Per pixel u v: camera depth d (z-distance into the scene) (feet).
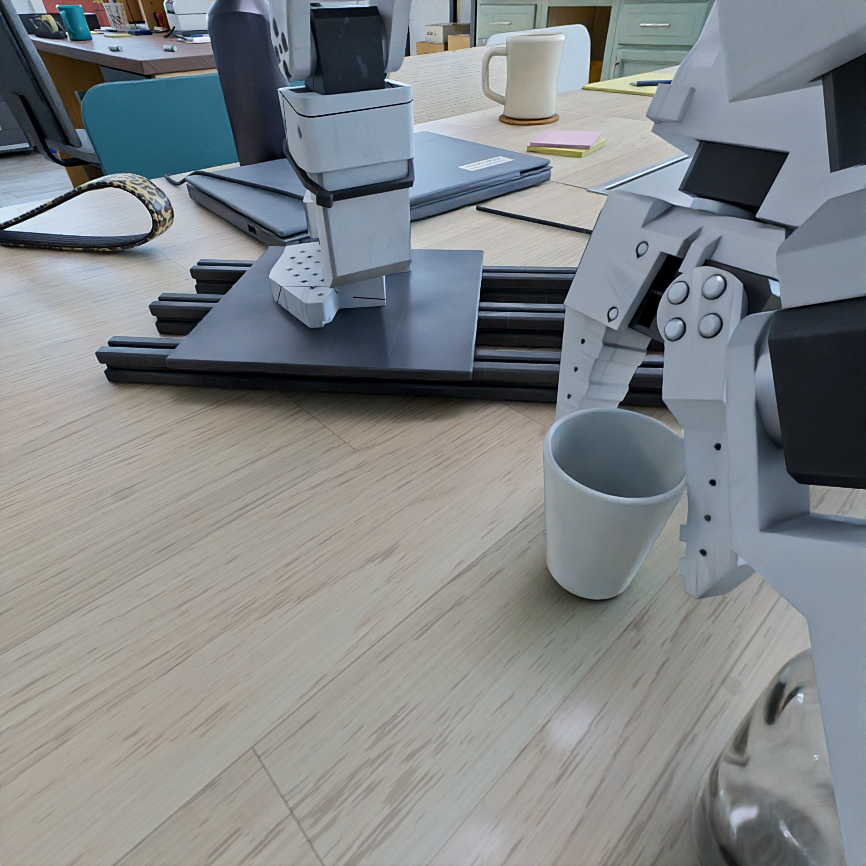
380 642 0.607
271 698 0.563
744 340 0.259
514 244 1.524
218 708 0.557
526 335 1.075
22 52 5.983
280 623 0.629
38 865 0.467
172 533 0.738
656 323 0.535
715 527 0.491
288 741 0.531
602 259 0.579
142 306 1.277
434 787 0.498
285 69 0.755
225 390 1.000
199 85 2.863
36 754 0.532
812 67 0.234
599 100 3.222
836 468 0.232
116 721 0.552
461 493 0.781
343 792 0.497
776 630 0.608
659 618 0.621
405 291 1.108
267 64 1.895
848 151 0.253
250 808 0.490
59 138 6.493
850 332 0.213
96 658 0.604
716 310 0.459
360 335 0.972
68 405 0.976
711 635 0.605
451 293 1.095
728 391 0.264
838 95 0.250
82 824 0.487
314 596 0.655
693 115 0.500
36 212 1.499
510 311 1.086
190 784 0.506
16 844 0.479
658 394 0.909
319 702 0.558
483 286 1.216
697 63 0.497
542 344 1.080
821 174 0.434
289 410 0.948
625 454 0.622
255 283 1.156
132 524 0.753
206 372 0.999
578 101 3.223
